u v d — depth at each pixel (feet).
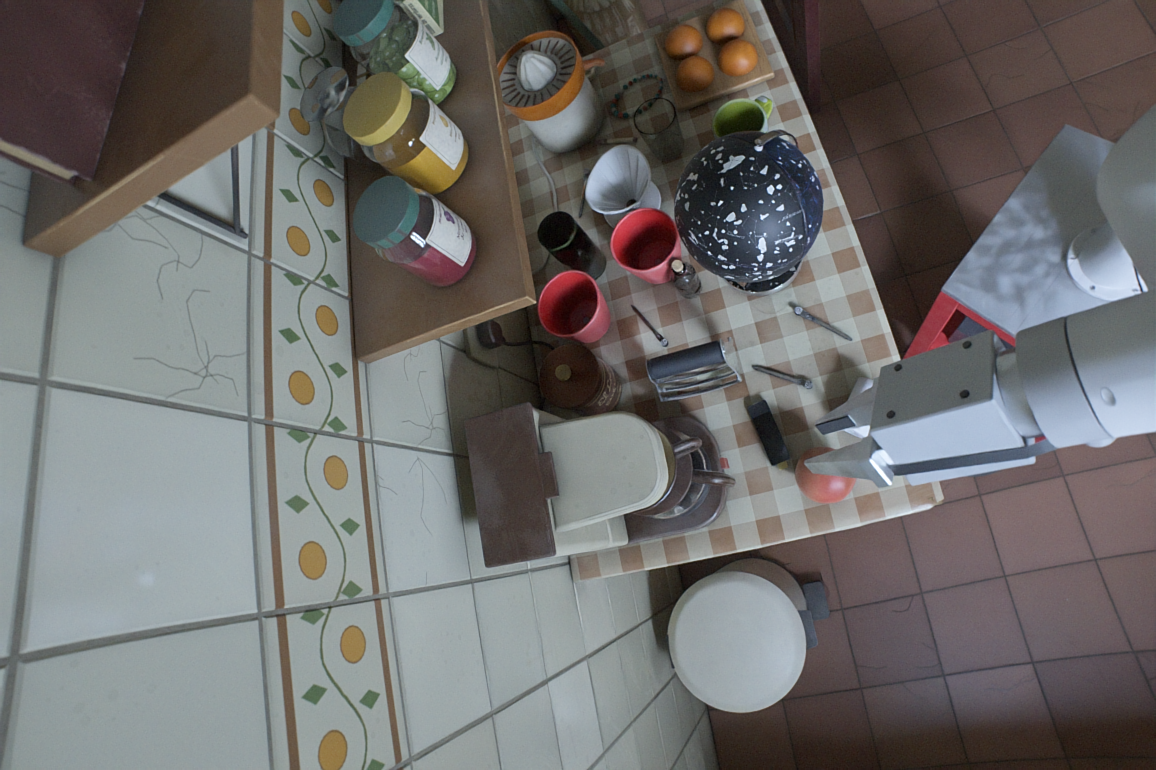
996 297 2.943
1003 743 4.106
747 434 2.897
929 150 5.171
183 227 1.413
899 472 1.316
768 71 3.185
